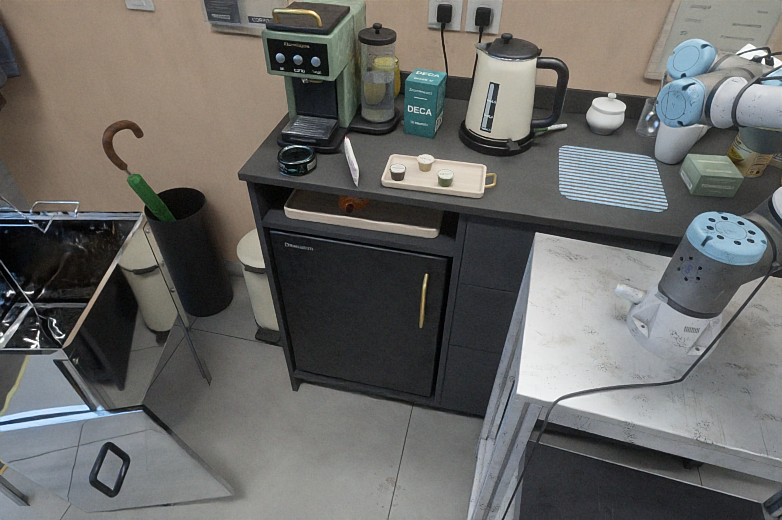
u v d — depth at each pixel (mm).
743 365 735
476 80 1107
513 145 1104
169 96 1589
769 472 654
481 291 1185
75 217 1235
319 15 1036
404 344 1394
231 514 1407
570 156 1147
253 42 1404
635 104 1266
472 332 1291
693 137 1071
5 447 1134
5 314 1358
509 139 1124
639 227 960
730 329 786
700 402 689
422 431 1601
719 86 615
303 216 1183
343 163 1115
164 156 1763
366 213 1210
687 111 636
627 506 1197
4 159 1961
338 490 1460
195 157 1734
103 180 1914
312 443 1566
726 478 1502
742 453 641
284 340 1511
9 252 1305
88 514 1401
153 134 1707
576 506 1195
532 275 870
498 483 899
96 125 1738
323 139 1114
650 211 998
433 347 1373
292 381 1663
